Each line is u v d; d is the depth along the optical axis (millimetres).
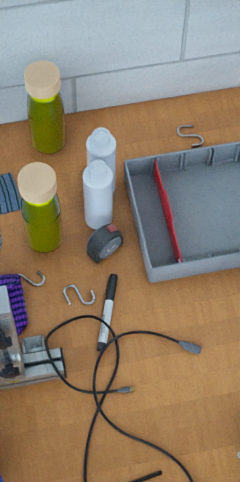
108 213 1547
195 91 1729
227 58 1658
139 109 1711
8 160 1655
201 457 1403
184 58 1633
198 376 1465
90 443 1412
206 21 1555
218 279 1547
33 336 1495
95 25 1508
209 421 1430
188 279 1546
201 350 1486
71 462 1398
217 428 1425
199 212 1603
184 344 1479
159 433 1421
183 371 1469
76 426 1424
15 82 1598
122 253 1568
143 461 1400
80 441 1413
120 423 1428
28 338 1486
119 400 1445
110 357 1479
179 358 1480
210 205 1610
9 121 1695
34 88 1489
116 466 1395
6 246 1572
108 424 1427
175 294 1533
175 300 1528
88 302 1519
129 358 1479
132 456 1403
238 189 1626
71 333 1498
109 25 1515
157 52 1603
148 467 1395
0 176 1636
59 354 1438
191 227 1589
